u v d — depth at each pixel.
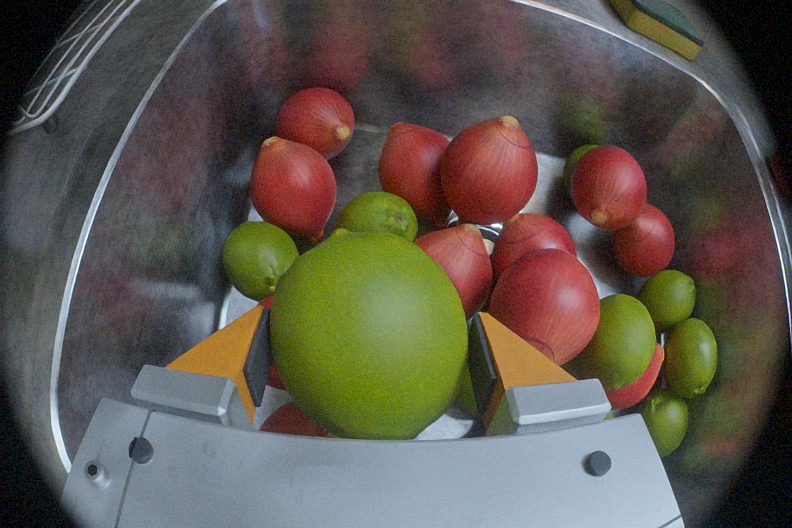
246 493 0.054
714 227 0.245
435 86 0.308
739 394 0.182
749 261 0.196
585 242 0.335
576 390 0.083
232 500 0.052
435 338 0.097
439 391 0.100
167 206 0.206
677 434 0.220
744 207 0.202
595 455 0.060
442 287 0.105
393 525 0.052
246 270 0.245
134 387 0.073
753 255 0.191
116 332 0.162
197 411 0.073
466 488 0.058
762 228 0.179
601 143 0.333
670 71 0.220
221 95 0.247
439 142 0.280
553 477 0.059
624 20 0.217
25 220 0.134
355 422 0.096
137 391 0.073
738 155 0.204
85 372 0.132
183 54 0.183
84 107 0.163
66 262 0.126
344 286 0.094
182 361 0.088
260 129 0.330
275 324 0.101
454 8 0.228
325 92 0.292
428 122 0.352
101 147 0.148
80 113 0.161
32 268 0.125
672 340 0.242
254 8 0.224
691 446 0.218
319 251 0.103
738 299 0.206
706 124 0.238
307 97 0.286
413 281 0.099
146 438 0.058
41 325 0.114
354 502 0.055
